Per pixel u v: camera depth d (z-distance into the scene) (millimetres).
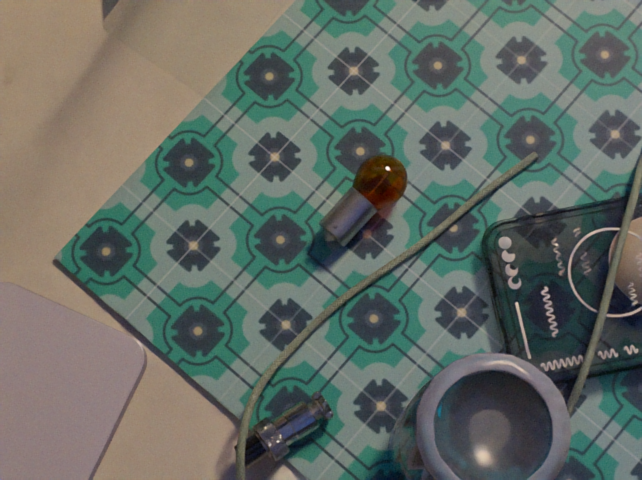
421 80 596
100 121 593
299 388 565
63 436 553
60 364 560
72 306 575
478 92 595
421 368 567
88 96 596
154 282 575
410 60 598
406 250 575
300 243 579
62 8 605
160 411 565
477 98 594
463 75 596
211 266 576
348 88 595
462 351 569
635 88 595
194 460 561
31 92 596
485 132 591
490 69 597
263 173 586
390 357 568
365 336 570
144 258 577
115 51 601
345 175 586
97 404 556
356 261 577
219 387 565
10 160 589
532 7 604
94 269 576
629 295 564
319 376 566
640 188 585
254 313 572
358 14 603
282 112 592
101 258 577
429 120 592
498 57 598
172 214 581
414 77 596
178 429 563
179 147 588
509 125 591
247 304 573
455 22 602
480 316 572
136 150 591
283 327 571
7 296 566
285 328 570
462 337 570
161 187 584
